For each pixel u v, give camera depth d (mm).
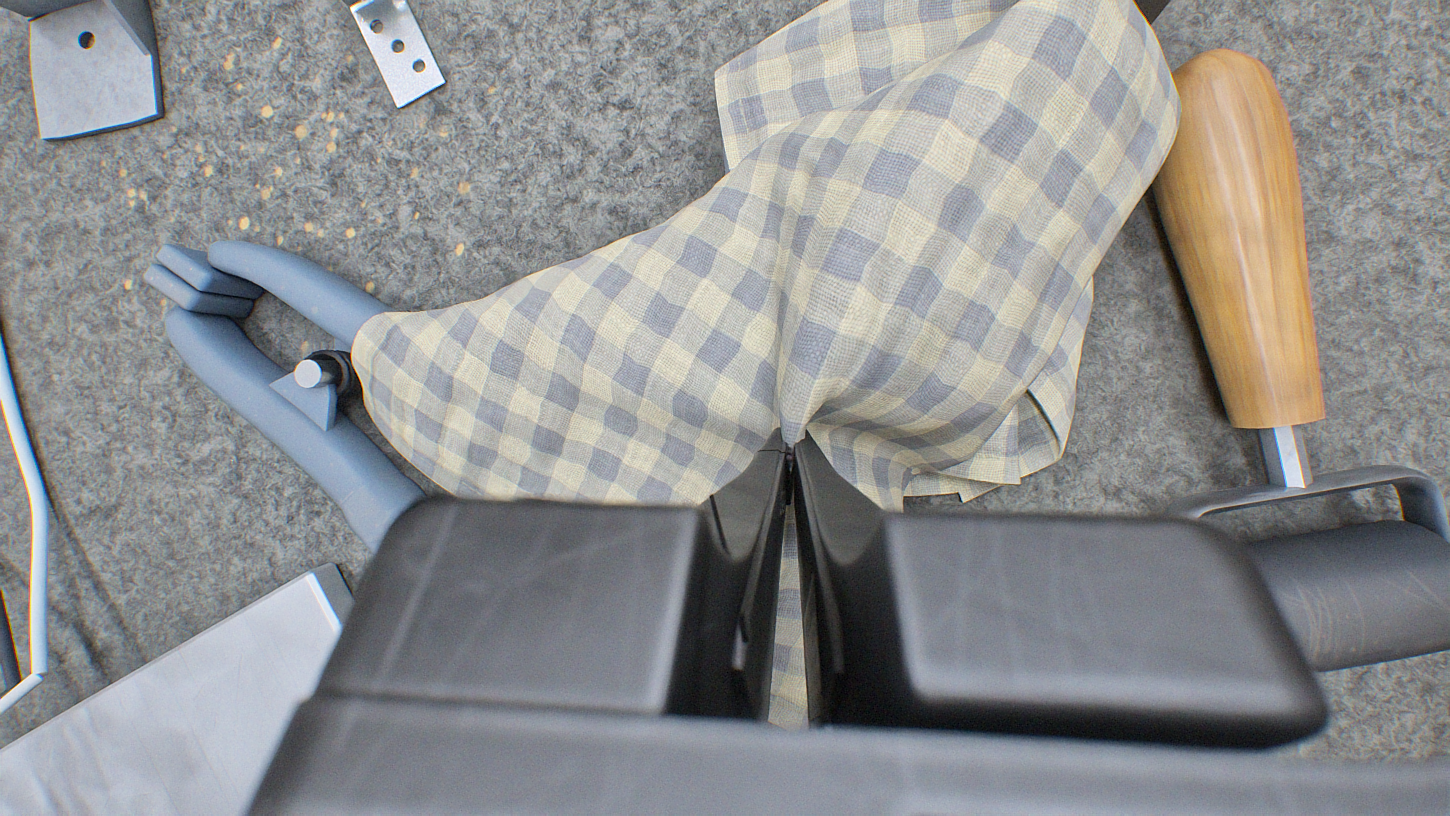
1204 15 191
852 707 52
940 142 126
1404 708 186
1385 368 187
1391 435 186
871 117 137
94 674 220
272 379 197
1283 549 168
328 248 213
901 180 127
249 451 215
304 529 214
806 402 129
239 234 216
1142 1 155
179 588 217
